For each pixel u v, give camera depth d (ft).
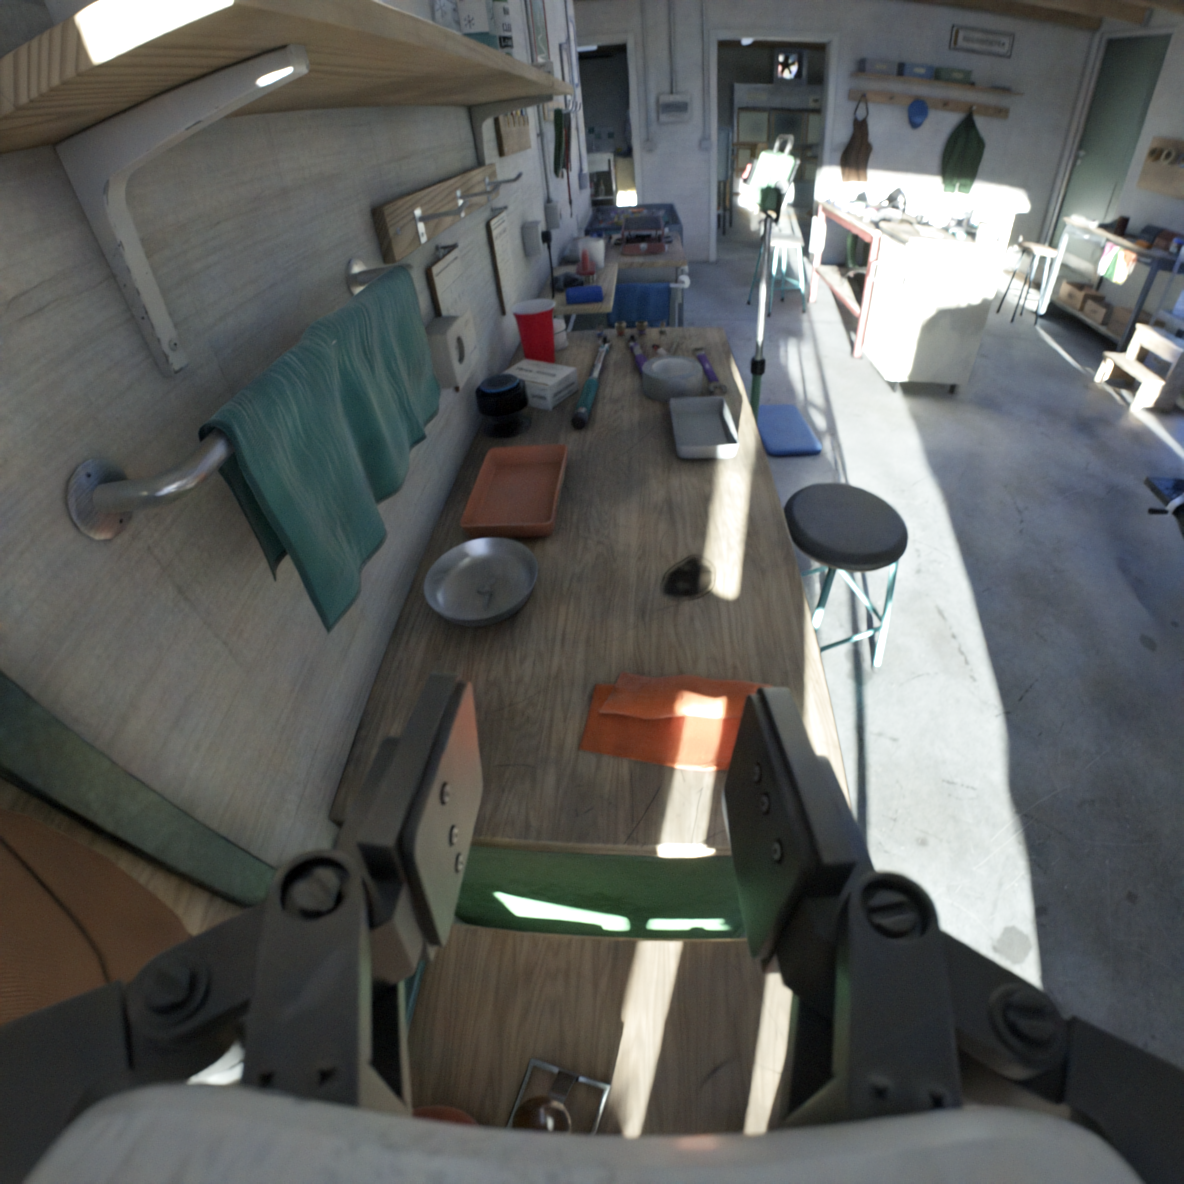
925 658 5.144
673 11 10.768
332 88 1.033
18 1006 0.328
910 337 8.293
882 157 12.865
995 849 3.732
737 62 20.331
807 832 0.221
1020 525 6.398
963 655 5.108
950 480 7.169
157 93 0.582
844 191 13.788
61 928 0.416
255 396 0.974
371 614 1.972
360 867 0.220
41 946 0.381
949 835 3.891
